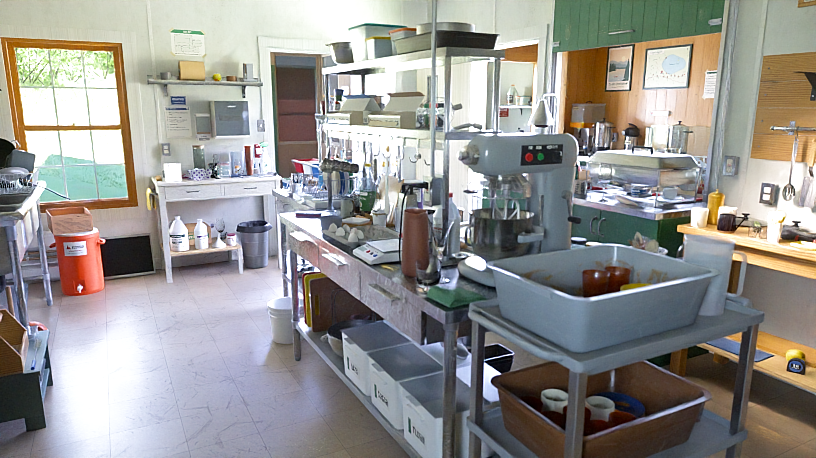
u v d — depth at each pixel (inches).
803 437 102.87
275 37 213.01
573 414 52.02
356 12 226.31
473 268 77.88
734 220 111.70
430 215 94.85
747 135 125.73
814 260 97.38
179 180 190.80
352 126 112.66
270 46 212.77
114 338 146.21
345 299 125.69
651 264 67.32
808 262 99.84
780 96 118.26
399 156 139.81
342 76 329.91
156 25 194.68
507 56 262.59
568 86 283.59
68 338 146.13
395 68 116.04
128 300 175.09
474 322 65.20
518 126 347.61
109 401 114.84
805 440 101.93
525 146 73.96
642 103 266.60
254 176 203.88
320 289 122.61
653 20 141.75
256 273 204.05
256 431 104.32
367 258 86.34
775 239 104.19
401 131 94.40
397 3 233.59
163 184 185.33
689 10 132.98
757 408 112.80
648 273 67.63
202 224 197.77
